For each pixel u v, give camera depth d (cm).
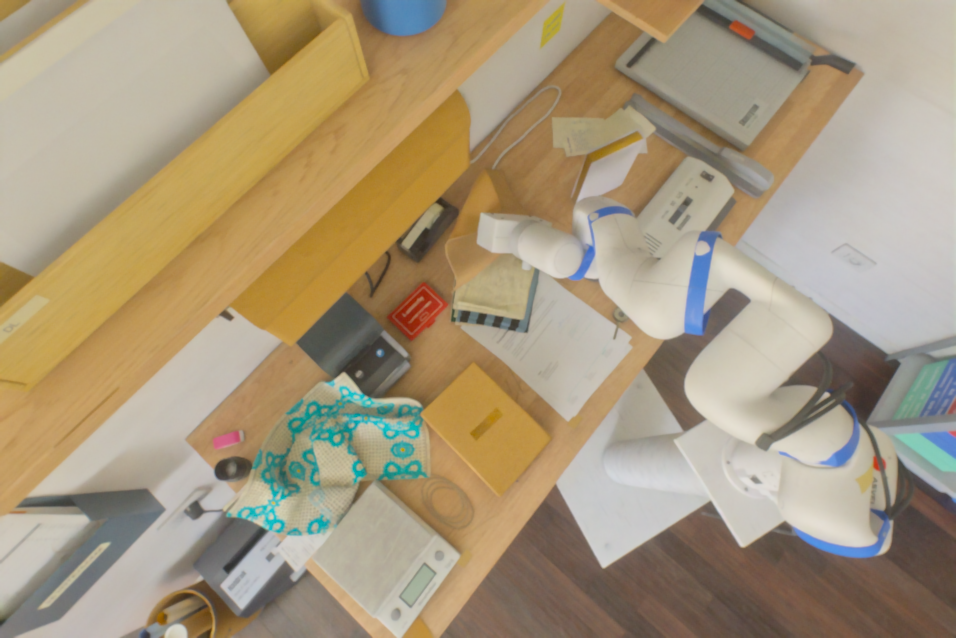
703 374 57.5
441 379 102.4
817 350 57.2
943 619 168.5
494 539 93.3
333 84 41.2
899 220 152.0
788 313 53.8
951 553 174.7
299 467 95.9
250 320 59.2
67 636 114.9
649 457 133.8
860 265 173.7
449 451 98.1
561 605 169.2
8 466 34.4
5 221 30.9
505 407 94.3
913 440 169.0
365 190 62.8
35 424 35.3
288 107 38.8
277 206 40.6
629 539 174.4
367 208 64.0
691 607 169.2
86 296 34.8
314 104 40.9
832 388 192.0
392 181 64.9
